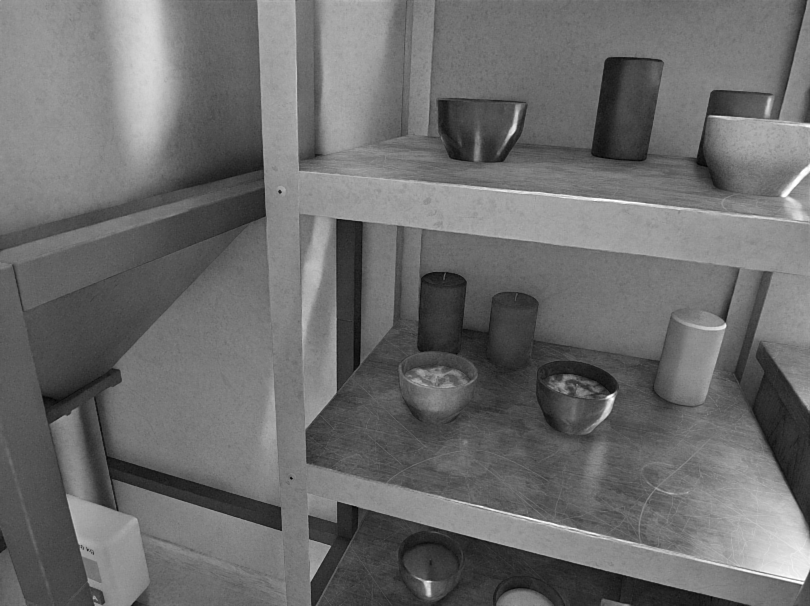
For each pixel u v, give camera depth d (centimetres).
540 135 84.2
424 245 96.1
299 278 52.6
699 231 40.7
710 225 40.3
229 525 137.6
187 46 56.8
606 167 60.8
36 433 38.3
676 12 73.3
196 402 126.2
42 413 38.6
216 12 60.3
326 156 58.7
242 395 121.1
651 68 64.3
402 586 84.0
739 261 40.5
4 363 35.2
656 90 66.0
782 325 82.6
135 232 44.7
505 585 78.2
